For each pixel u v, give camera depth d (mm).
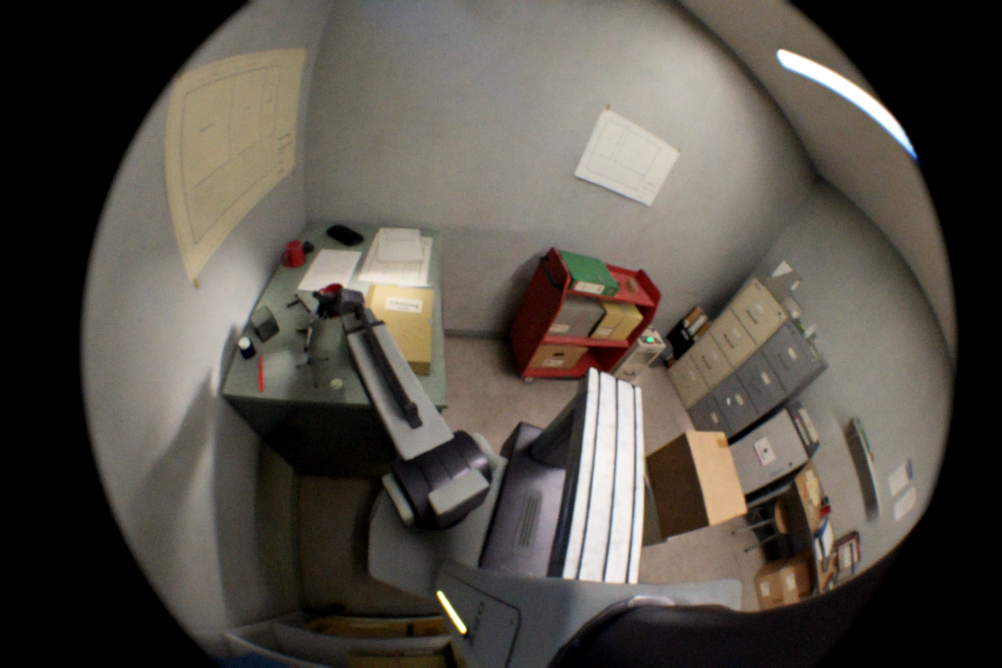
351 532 1122
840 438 1313
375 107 891
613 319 1787
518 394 2048
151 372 247
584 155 1297
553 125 1152
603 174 1396
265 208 747
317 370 763
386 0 446
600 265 1700
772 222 1821
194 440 403
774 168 1368
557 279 1560
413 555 429
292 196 963
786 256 1928
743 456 1861
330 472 1209
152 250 208
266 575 561
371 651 489
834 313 1474
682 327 2663
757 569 1484
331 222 1272
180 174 219
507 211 1507
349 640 493
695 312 2523
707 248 1988
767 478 1596
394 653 504
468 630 130
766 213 1735
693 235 1860
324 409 748
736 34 483
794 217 1757
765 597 1194
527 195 1450
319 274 1005
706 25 578
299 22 272
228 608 233
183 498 282
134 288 165
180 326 370
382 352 498
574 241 1757
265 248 828
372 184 1191
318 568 918
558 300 1544
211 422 507
